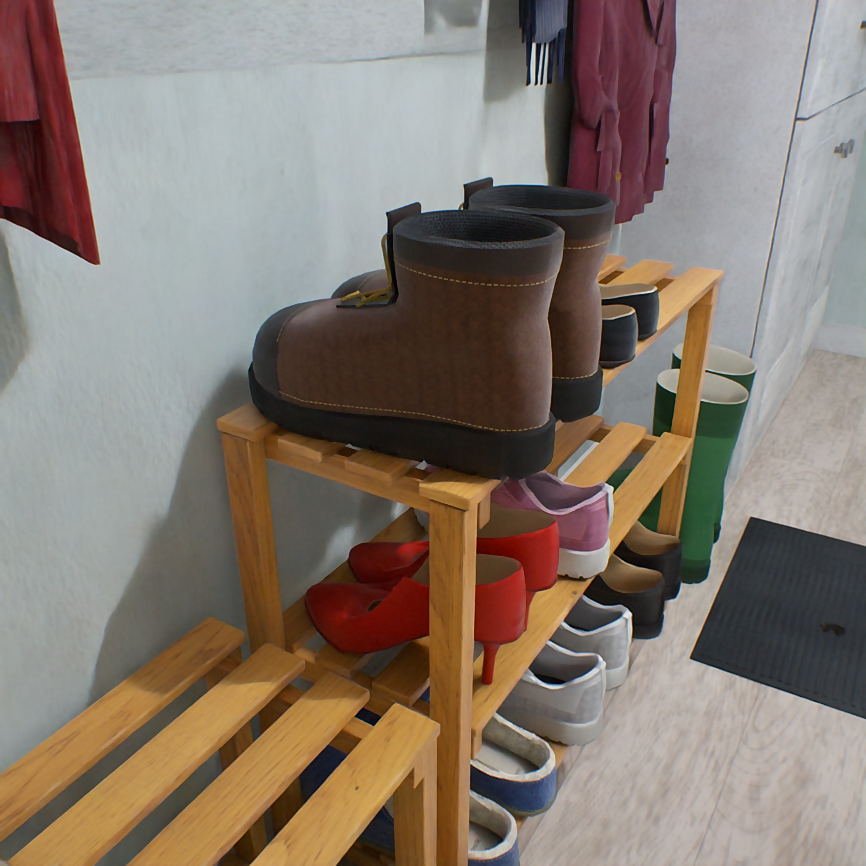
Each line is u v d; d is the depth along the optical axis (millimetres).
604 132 1267
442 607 701
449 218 662
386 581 931
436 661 732
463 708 745
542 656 1138
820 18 1355
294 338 704
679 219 1600
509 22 1097
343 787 641
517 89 1163
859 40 1723
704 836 1077
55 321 632
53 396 646
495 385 627
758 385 1687
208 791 637
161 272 707
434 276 593
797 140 1442
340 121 857
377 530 1127
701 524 1488
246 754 669
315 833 605
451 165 1063
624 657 1169
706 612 1480
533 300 599
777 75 1418
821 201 1803
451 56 1003
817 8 1352
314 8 784
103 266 656
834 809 1114
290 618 919
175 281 722
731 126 1487
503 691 821
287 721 700
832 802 1124
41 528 666
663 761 1185
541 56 1200
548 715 1088
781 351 1838
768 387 1768
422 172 1010
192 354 760
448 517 656
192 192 715
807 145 1492
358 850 974
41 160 516
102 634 749
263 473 782
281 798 977
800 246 1700
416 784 689
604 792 1138
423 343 629
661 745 1211
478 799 956
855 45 1676
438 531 668
